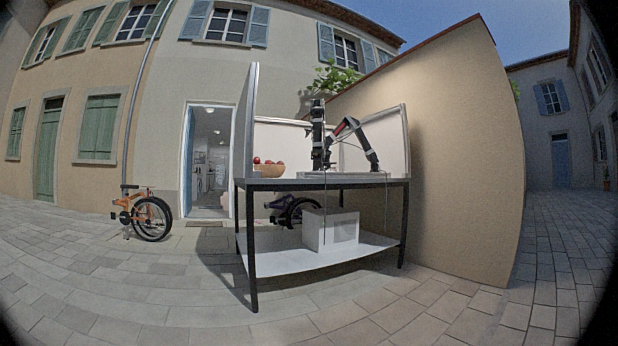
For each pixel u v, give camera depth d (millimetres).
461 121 1025
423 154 1367
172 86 2847
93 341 224
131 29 2505
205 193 7835
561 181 2399
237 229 1707
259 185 906
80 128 2013
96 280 649
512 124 647
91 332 260
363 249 1277
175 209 2793
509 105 649
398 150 1470
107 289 630
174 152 2848
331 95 4131
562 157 2365
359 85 2142
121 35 2435
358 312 825
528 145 4188
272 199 3474
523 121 4343
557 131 2522
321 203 2955
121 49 2351
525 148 4359
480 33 711
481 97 845
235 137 1567
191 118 3374
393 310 782
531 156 4047
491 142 809
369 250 1245
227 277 1223
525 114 4180
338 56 4567
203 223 2735
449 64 1046
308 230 1413
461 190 1028
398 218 1581
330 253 1243
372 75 1917
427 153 1329
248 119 893
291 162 2009
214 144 9772
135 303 641
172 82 2846
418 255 1310
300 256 1201
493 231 745
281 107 3651
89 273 667
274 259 1142
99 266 820
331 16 4392
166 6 2603
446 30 970
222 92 3219
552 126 2776
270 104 3567
